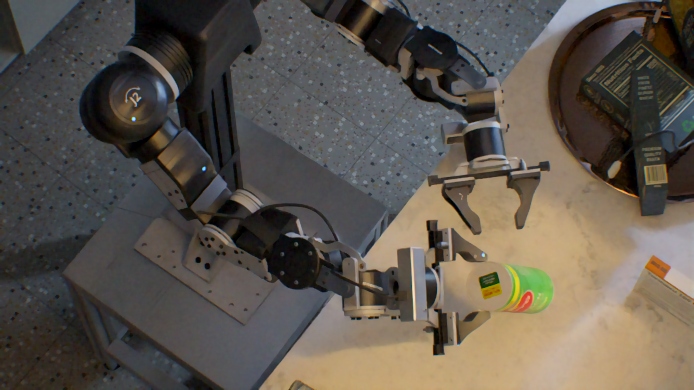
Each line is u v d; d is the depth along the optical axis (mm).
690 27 2239
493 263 1869
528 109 2256
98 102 1760
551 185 2196
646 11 2336
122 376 2883
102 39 3244
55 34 3249
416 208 2174
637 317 2100
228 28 1831
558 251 2146
